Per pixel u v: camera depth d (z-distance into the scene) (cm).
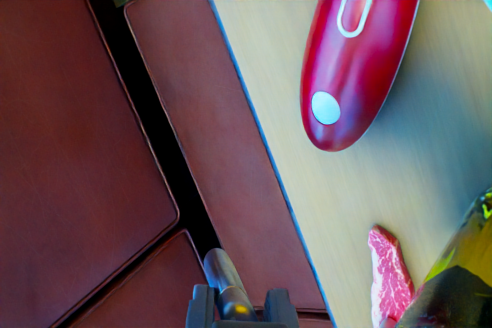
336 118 38.2
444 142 38.4
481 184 38.1
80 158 85.0
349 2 33.9
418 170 40.6
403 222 43.4
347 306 51.3
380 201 43.9
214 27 84.2
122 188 90.0
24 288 77.5
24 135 79.2
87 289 84.6
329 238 49.0
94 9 97.5
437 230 41.8
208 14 83.8
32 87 80.9
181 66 91.8
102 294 87.0
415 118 39.0
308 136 41.4
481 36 33.9
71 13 86.1
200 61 88.5
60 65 84.2
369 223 45.6
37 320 78.6
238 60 46.7
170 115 99.8
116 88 91.2
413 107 38.7
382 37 34.3
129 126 92.3
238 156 92.3
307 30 41.4
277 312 25.9
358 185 44.6
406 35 34.7
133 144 92.5
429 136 38.9
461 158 38.2
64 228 82.5
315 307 98.1
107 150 88.7
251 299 108.4
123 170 90.5
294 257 95.2
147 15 92.0
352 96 36.8
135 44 103.5
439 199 40.6
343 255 48.9
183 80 93.0
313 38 37.4
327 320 97.5
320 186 47.1
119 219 89.1
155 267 93.6
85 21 87.9
